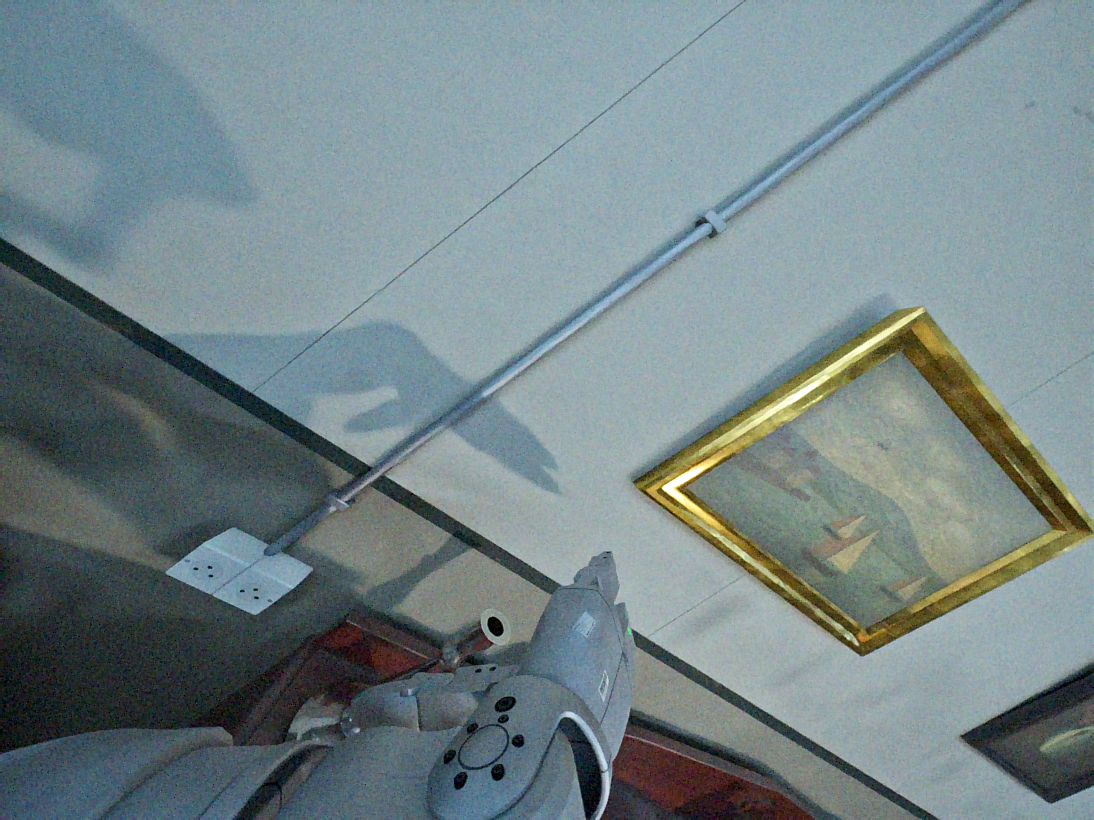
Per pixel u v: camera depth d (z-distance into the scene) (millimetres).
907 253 387
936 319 411
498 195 337
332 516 405
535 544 441
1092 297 422
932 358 381
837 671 551
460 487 411
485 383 382
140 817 95
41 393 344
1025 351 432
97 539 387
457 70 308
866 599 487
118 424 358
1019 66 348
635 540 453
